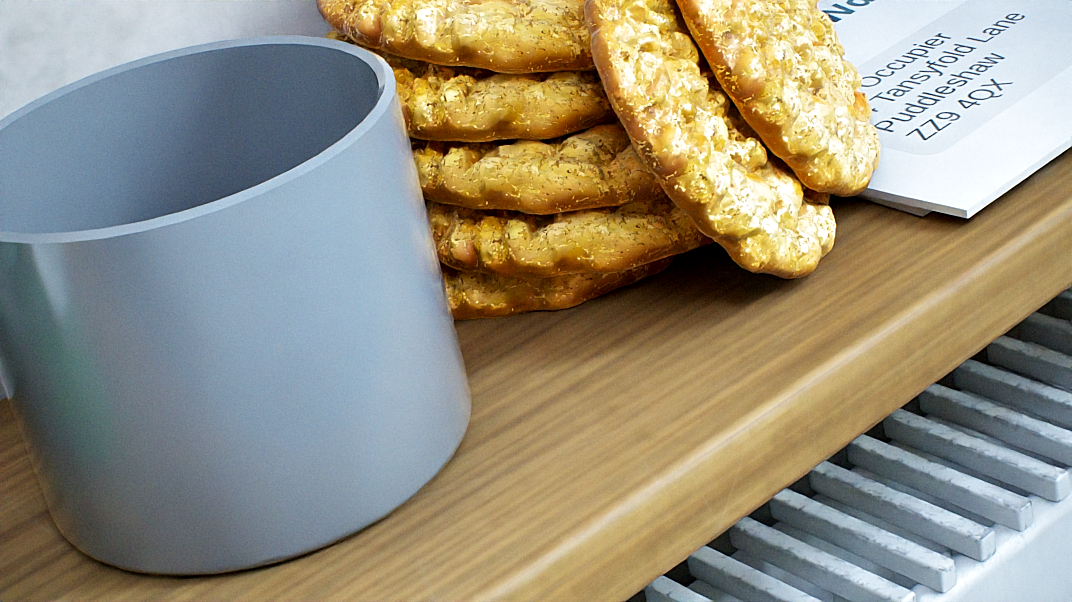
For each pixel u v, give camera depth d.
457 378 0.379
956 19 0.505
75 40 0.428
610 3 0.382
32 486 0.399
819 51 0.419
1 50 0.418
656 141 0.372
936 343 0.401
